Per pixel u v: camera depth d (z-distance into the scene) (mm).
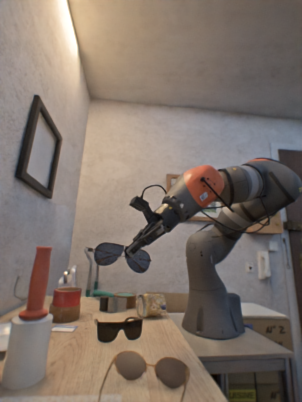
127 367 382
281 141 1964
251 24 1234
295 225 1707
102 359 445
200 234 942
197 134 1898
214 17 1207
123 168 1751
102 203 1662
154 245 1620
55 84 1056
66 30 1164
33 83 829
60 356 449
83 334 572
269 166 773
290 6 1138
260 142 1940
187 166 1810
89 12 1210
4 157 671
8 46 655
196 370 419
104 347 501
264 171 770
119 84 1721
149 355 471
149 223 557
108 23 1264
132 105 1909
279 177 742
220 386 1049
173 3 1148
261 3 1130
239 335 843
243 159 1879
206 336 800
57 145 1081
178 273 1585
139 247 508
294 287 1629
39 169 934
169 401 327
